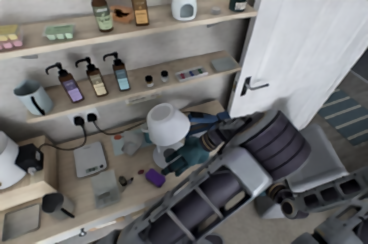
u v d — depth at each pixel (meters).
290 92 1.497
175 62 1.063
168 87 0.952
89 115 1.099
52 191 0.977
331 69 1.478
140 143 1.133
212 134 0.827
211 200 0.361
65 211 0.850
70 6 0.732
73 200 0.976
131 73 0.997
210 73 1.012
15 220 0.913
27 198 0.944
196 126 1.224
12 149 0.831
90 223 0.931
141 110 1.259
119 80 0.865
